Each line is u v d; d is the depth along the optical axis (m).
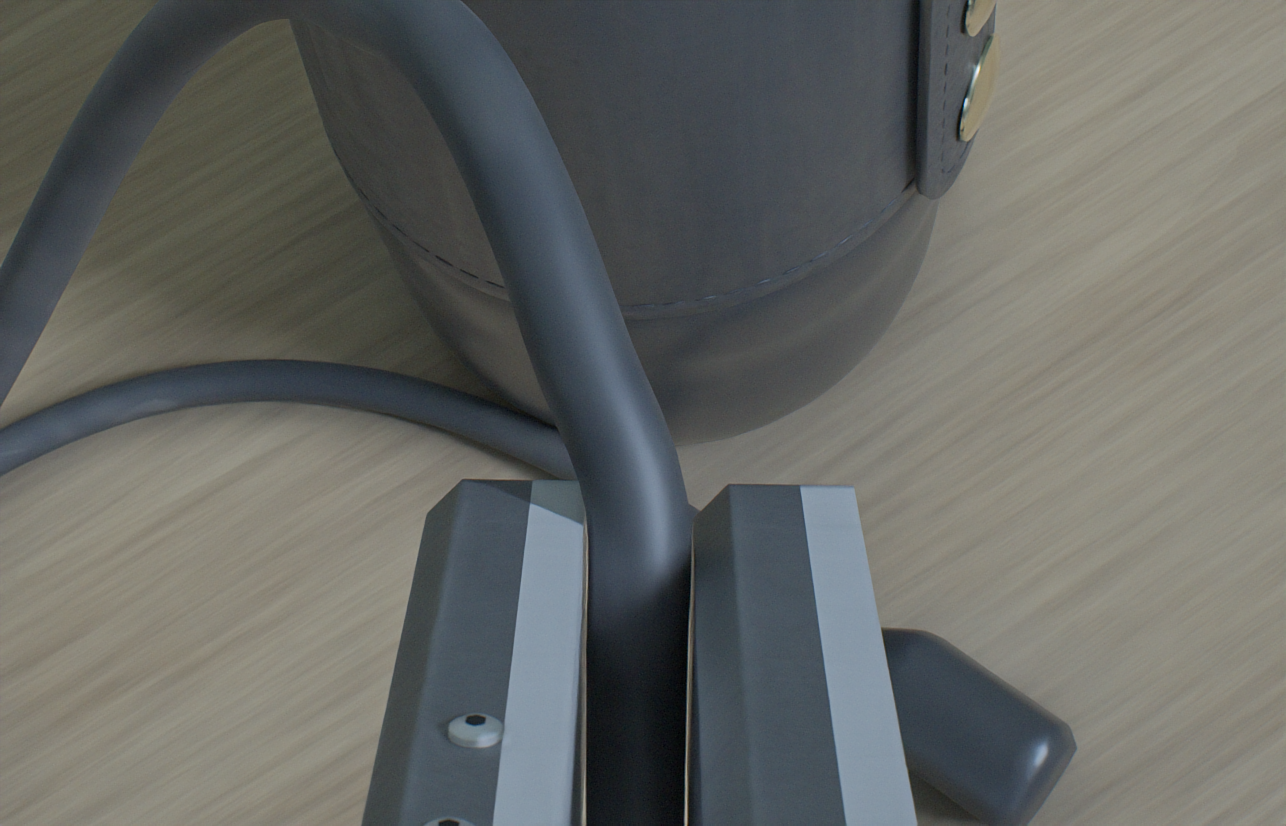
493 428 0.332
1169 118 0.353
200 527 0.335
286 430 0.342
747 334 0.297
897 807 0.109
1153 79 0.357
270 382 0.340
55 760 0.320
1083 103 0.356
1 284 0.215
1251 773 0.302
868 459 0.330
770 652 0.123
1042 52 0.361
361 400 0.338
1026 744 0.291
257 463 0.340
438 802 0.109
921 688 0.297
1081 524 0.322
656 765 0.139
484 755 0.113
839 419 0.334
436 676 0.120
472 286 0.293
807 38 0.250
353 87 0.270
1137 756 0.305
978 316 0.340
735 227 0.274
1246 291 0.337
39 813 0.316
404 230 0.293
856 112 0.267
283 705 0.321
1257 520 0.320
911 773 0.307
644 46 0.243
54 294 0.215
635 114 0.252
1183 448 0.326
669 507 0.136
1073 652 0.313
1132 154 0.351
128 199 0.365
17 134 0.373
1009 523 0.323
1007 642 0.315
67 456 0.343
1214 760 0.304
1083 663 0.312
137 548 0.335
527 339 0.139
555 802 0.109
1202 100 0.354
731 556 0.133
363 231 0.358
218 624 0.328
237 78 0.374
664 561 0.135
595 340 0.137
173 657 0.326
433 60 0.146
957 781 0.294
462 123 0.143
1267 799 0.300
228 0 0.172
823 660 0.122
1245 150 0.349
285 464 0.339
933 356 0.337
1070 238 0.345
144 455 0.342
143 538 0.335
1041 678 0.312
